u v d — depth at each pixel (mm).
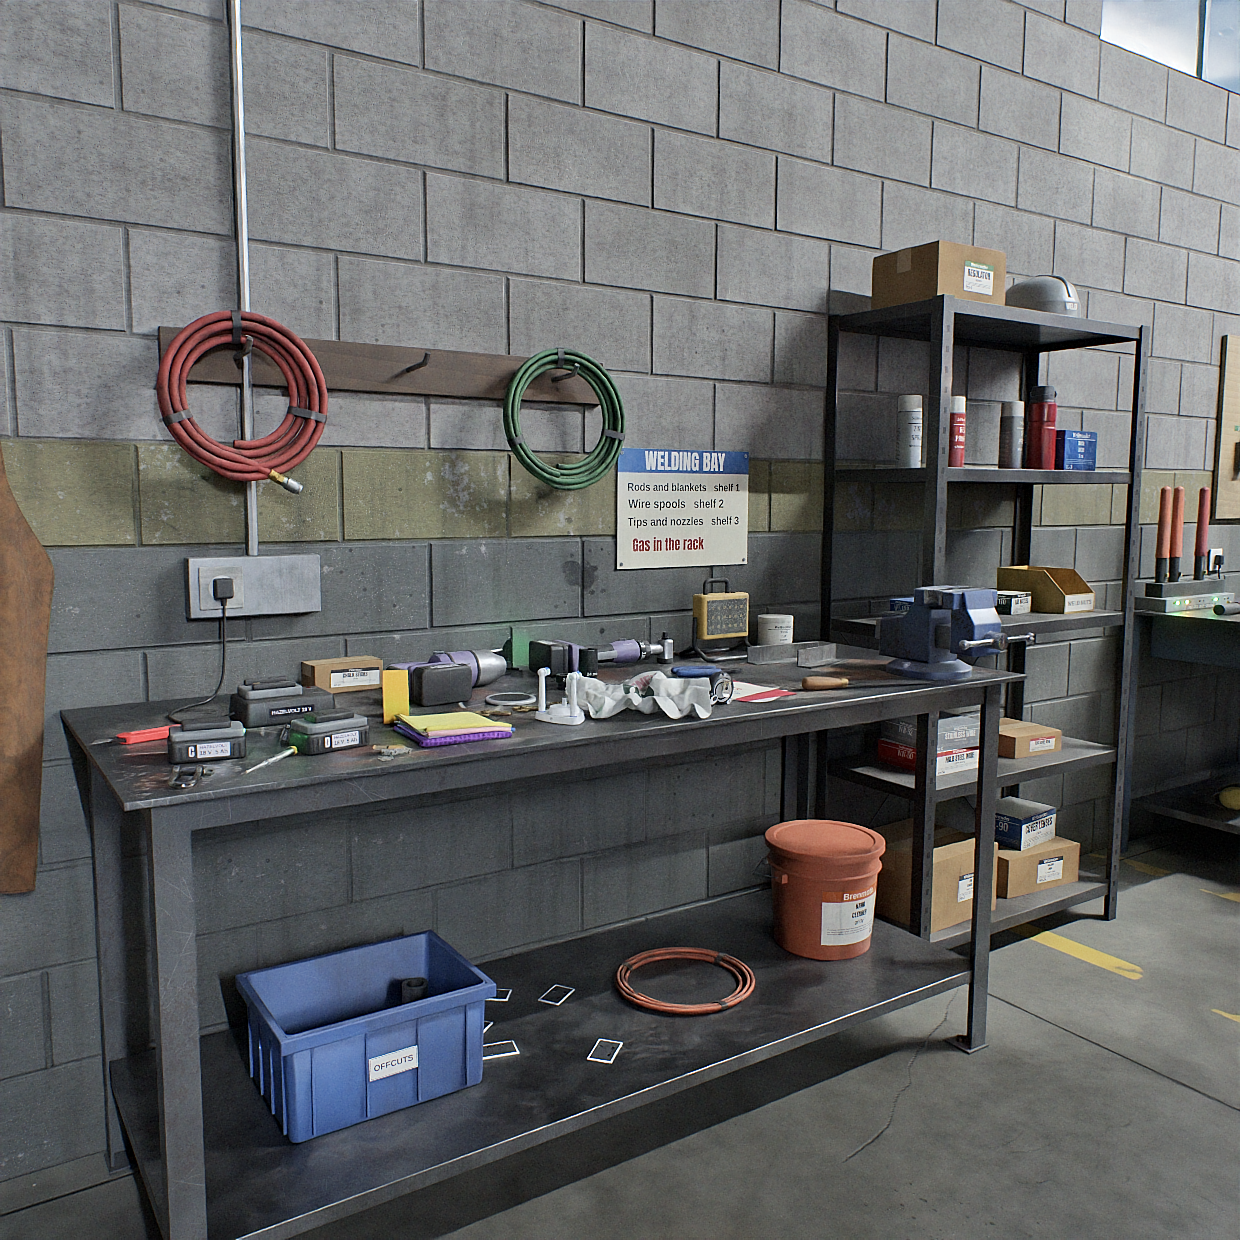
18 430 1925
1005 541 3483
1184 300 3922
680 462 2730
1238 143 4011
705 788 2885
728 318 2777
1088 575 3750
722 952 2547
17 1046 2019
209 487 2112
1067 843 3291
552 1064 2080
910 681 2293
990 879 2496
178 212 2035
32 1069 2036
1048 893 3201
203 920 2187
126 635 2054
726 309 2770
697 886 2901
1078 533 3695
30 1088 2038
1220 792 3792
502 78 2371
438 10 2276
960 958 2563
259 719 1851
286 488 2100
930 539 2708
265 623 2198
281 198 2136
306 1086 1815
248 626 2183
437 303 2338
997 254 2841
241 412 2136
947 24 3112
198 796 1453
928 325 3019
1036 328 3065
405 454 2329
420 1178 1750
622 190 2566
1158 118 3723
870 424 3096
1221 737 4358
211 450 2020
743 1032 2207
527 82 2405
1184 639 3725
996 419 3401
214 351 2075
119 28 1952
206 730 1621
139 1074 2039
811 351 2944
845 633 3120
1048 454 3083
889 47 2996
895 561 3207
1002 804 3357
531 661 2437
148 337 2030
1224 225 4013
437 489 2378
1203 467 4099
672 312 2678
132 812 2091
